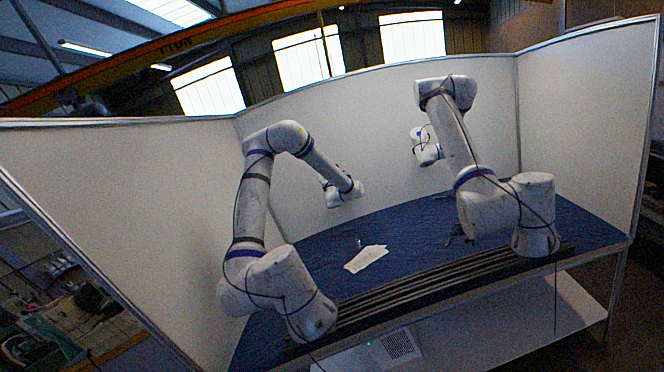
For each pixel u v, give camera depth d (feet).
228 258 1.646
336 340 2.469
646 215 7.177
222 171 2.257
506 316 5.273
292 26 9.805
